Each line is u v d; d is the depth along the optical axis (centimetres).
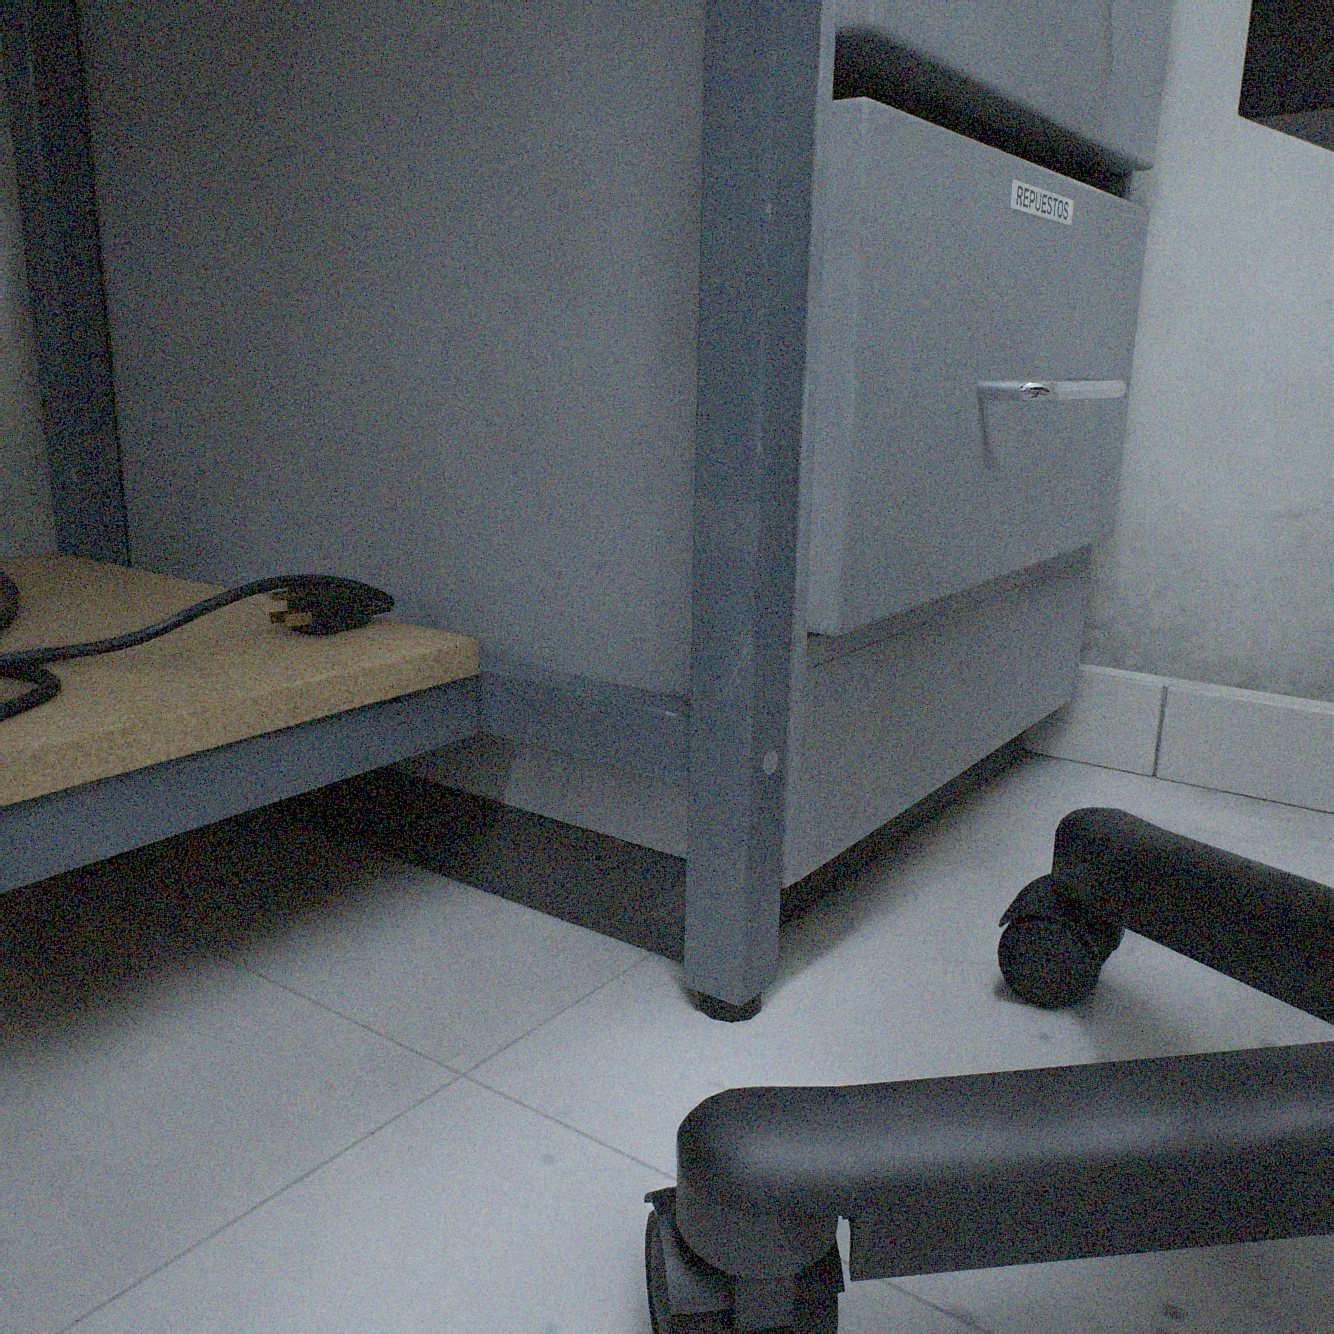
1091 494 83.0
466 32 60.0
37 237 79.8
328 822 79.8
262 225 71.9
